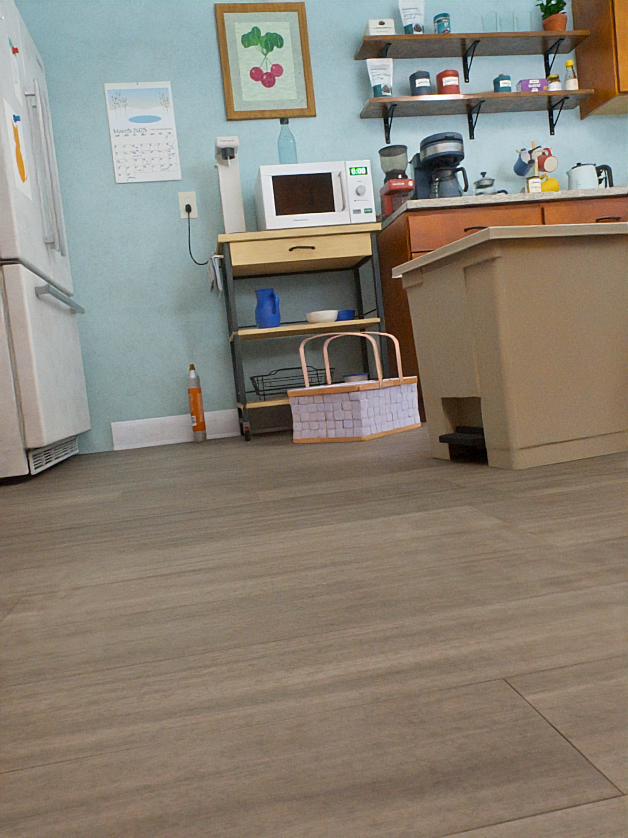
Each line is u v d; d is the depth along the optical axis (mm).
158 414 3197
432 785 394
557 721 447
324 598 744
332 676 550
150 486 1794
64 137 3065
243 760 441
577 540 863
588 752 410
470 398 1635
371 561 868
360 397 2355
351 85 3271
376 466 1716
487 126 3396
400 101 3123
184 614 741
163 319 3179
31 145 2475
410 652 580
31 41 2710
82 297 3113
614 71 3169
